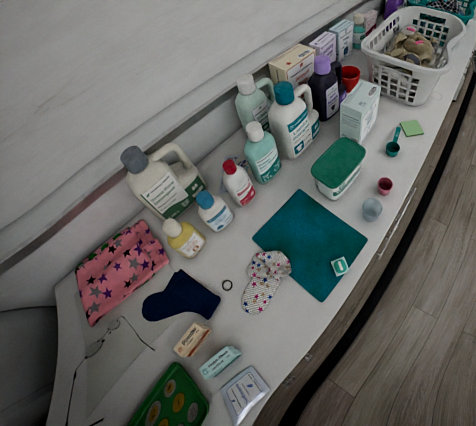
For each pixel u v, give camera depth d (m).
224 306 0.571
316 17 1.402
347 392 0.913
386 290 1.343
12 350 0.454
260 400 0.392
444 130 2.086
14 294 0.479
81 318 0.490
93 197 0.621
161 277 0.618
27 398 0.435
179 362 0.442
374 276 1.298
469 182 1.846
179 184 0.738
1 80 0.431
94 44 0.622
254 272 0.629
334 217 0.761
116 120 0.749
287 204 0.803
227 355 0.431
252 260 0.668
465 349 0.997
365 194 0.818
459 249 1.473
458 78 1.252
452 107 2.288
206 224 0.758
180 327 0.514
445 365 0.954
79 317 0.493
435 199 1.774
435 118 1.055
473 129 2.251
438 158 1.879
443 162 1.844
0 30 0.405
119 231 0.721
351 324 1.107
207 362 0.413
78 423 0.382
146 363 0.433
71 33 0.557
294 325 0.537
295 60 1.032
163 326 0.508
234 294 0.598
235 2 0.984
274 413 0.783
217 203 0.685
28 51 0.469
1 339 0.453
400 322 1.187
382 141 0.983
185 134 0.858
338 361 0.960
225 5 0.952
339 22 1.360
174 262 0.659
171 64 0.856
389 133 1.011
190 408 0.378
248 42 1.119
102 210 0.660
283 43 1.197
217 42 0.985
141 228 0.728
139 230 0.722
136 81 0.769
